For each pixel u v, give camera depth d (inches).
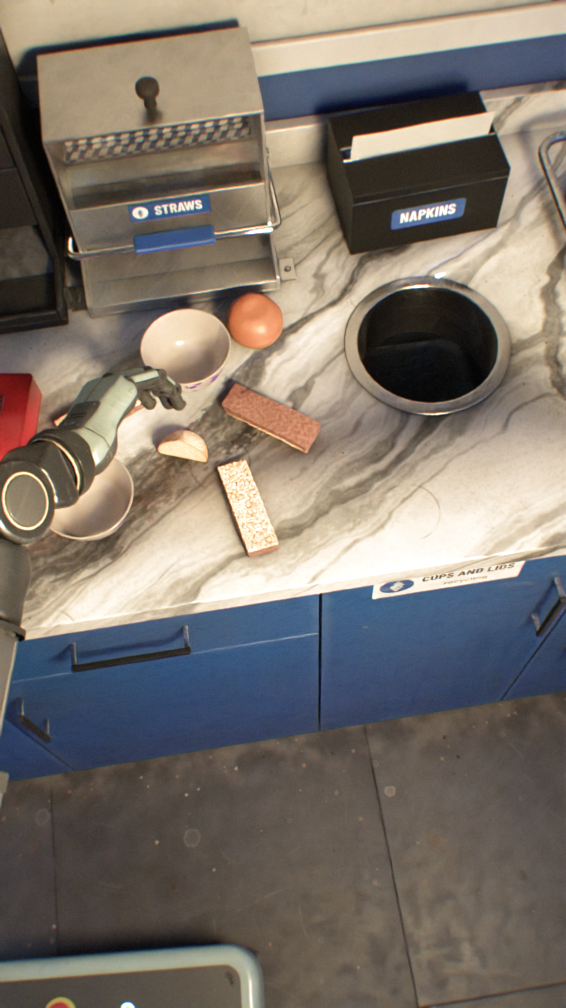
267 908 65.19
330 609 42.94
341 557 37.87
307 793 68.35
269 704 57.09
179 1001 53.67
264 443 40.23
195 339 41.87
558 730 69.59
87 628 38.02
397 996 62.61
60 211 45.69
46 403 41.49
